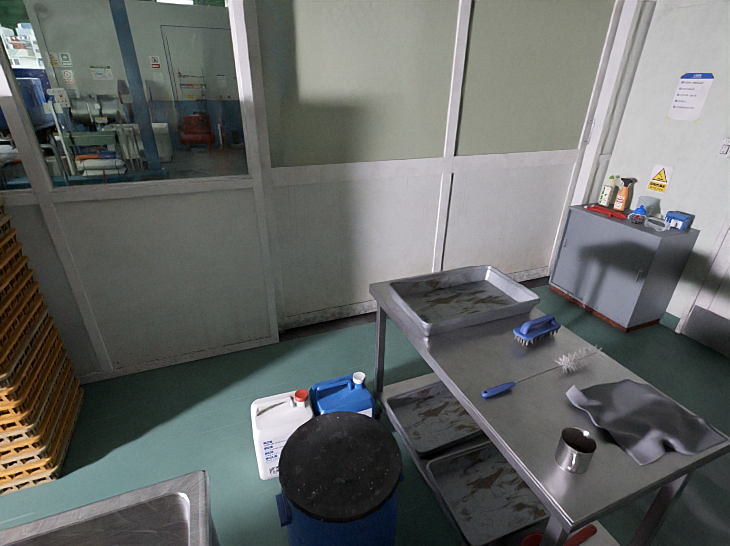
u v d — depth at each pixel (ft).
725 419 7.285
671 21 8.884
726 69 8.105
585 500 2.947
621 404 3.821
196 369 8.326
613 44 9.537
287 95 7.416
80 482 5.972
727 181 8.384
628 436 3.400
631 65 9.712
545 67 9.256
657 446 3.285
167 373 8.200
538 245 11.781
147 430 6.869
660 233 8.763
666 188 9.514
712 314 9.041
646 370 8.504
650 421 3.572
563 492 3.002
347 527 3.782
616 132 10.495
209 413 7.238
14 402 5.236
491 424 3.589
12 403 5.219
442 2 7.747
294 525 4.052
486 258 11.199
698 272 9.170
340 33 7.301
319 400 6.166
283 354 8.822
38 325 6.093
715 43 8.206
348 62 7.571
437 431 6.126
